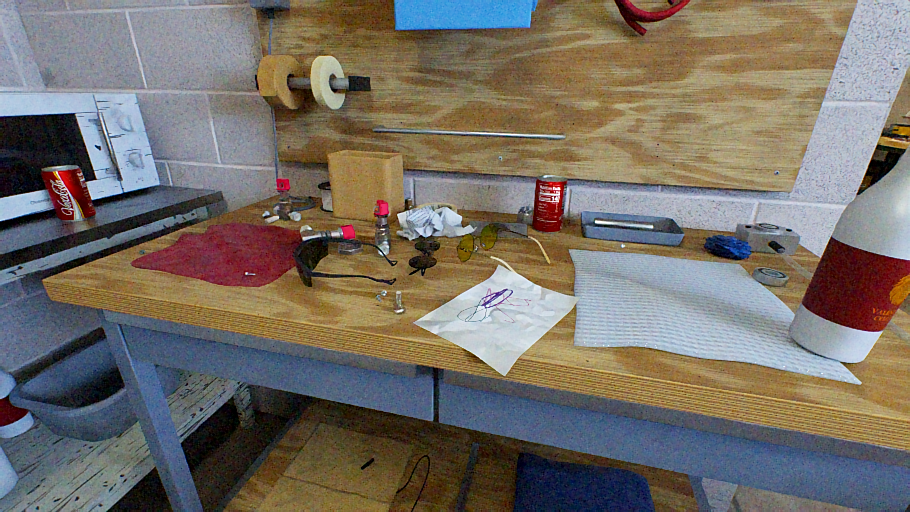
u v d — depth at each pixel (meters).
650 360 0.473
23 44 1.200
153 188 1.225
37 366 1.320
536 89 0.892
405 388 0.586
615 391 0.461
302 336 0.550
